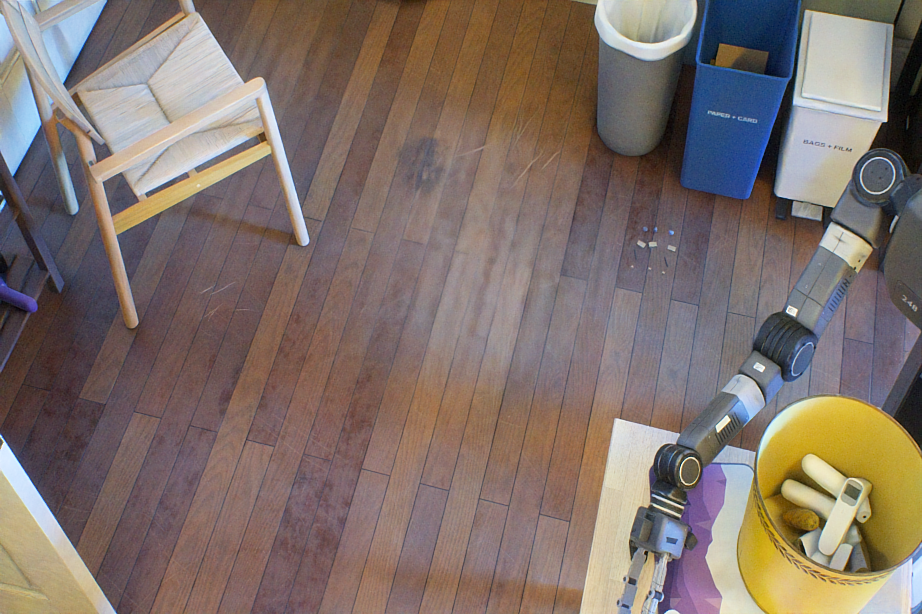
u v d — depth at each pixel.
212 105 2.999
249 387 3.319
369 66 3.940
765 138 3.406
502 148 3.754
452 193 3.664
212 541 3.086
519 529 3.093
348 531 3.095
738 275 3.496
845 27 3.393
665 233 3.577
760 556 2.086
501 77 3.909
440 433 3.239
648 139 3.676
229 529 3.102
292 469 3.188
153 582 3.032
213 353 3.377
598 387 3.307
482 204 3.641
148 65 3.364
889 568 1.917
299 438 3.235
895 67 3.778
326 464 3.194
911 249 2.129
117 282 3.266
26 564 2.575
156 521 3.116
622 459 2.366
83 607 2.724
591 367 3.341
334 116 3.829
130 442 3.235
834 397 2.081
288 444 3.226
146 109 3.268
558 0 4.088
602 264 3.522
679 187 3.667
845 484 2.162
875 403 3.274
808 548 2.186
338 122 3.816
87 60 3.961
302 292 3.481
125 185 3.691
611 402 3.283
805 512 2.203
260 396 3.304
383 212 3.629
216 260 3.542
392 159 3.736
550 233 3.582
